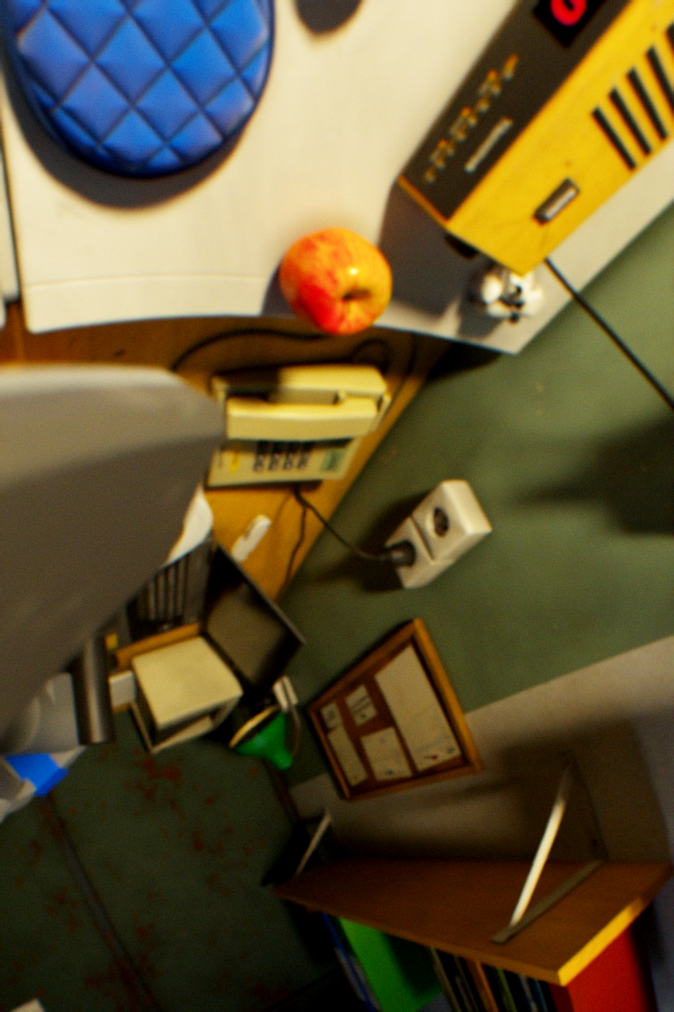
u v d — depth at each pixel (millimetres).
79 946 1414
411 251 210
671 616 417
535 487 463
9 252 121
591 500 419
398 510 660
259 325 312
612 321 278
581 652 535
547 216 149
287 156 120
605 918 502
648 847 576
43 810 1375
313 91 87
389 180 147
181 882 1571
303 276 188
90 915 1434
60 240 124
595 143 100
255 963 1673
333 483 678
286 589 1074
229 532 706
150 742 1283
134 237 142
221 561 704
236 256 181
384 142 121
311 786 1518
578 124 91
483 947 571
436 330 307
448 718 795
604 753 576
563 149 105
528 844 784
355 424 435
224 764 1643
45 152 78
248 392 378
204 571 761
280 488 636
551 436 409
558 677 583
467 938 615
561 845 718
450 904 758
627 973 569
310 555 921
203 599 873
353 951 1032
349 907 976
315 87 85
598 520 426
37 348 232
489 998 687
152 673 1039
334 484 682
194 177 118
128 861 1495
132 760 1506
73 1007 1393
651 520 379
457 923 675
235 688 1135
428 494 596
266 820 1706
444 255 218
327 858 1701
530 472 456
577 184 127
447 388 466
